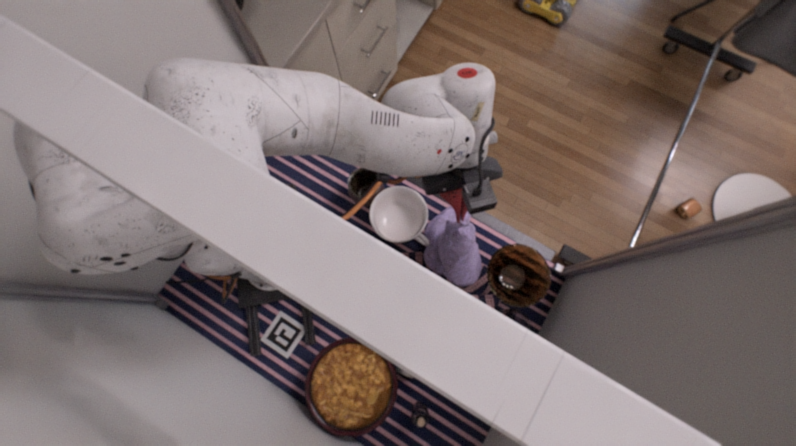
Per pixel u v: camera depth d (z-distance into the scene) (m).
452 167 0.444
